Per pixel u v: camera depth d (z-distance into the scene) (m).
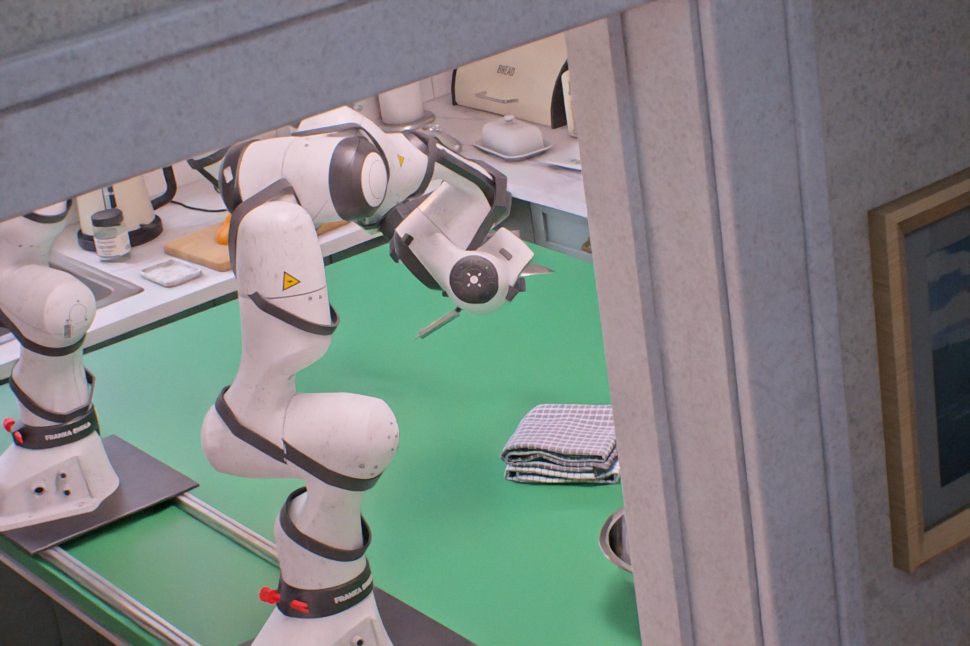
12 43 1.126
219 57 1.183
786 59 1.441
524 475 3.457
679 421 1.556
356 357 4.024
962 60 1.570
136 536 3.472
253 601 3.227
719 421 1.520
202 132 1.187
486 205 3.172
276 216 2.759
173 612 3.228
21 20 1.126
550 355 3.914
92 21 1.151
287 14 1.193
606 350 1.604
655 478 1.580
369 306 4.249
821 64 1.484
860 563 1.624
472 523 3.362
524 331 4.032
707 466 1.548
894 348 1.568
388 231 3.609
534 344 3.970
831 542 1.575
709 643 1.618
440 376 3.893
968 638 1.724
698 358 1.514
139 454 3.693
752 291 1.469
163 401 3.955
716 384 1.509
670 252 1.499
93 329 4.302
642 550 1.645
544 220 4.804
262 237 2.755
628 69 1.468
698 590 1.607
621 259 1.545
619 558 3.057
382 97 5.238
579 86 1.516
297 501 2.890
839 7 1.483
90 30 1.143
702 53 1.414
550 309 4.113
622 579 3.142
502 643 3.023
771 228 1.467
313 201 2.805
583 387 3.769
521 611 3.096
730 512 1.545
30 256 3.470
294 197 2.804
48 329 3.376
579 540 3.266
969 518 1.667
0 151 1.118
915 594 1.672
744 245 1.455
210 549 3.398
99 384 4.068
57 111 1.132
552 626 3.047
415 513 3.418
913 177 1.566
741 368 1.490
